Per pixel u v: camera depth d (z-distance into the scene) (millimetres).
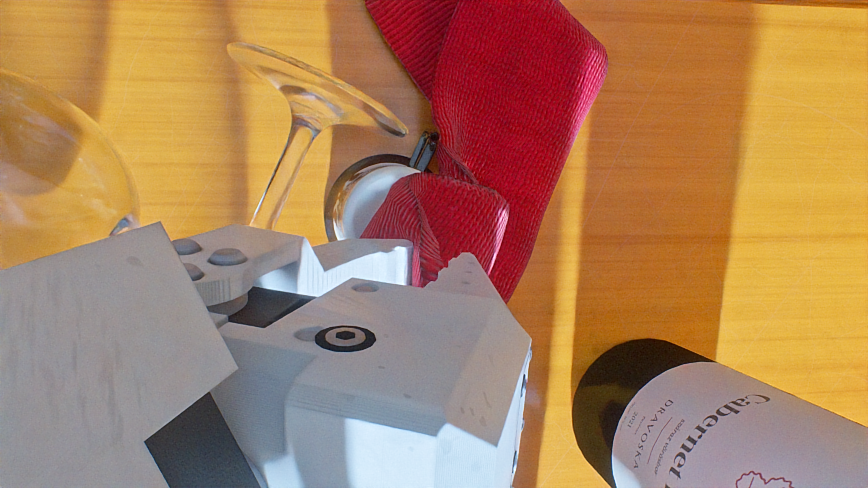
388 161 276
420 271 154
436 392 71
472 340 86
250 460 74
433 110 256
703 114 301
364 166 275
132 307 60
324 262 136
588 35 272
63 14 259
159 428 58
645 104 297
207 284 92
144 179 268
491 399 78
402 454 68
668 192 302
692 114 300
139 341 60
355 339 82
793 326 317
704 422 209
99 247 60
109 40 262
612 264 301
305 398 71
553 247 296
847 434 175
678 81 298
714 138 303
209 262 103
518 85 272
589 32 276
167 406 60
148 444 60
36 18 258
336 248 152
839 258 317
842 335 321
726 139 304
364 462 70
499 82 270
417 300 99
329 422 70
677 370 249
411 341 84
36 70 259
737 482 180
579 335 301
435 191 198
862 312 321
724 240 308
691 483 197
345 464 71
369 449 69
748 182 307
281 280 119
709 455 196
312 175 278
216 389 78
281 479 74
